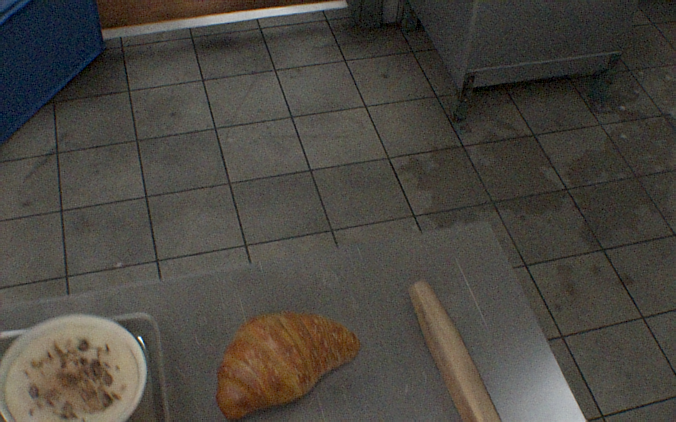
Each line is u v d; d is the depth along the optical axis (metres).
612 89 2.380
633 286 1.910
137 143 2.154
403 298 0.845
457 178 2.116
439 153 2.173
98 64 2.360
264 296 0.840
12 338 0.774
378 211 2.032
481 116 2.276
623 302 1.878
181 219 1.990
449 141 2.204
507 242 1.983
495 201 2.069
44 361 0.727
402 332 0.818
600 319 1.845
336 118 2.245
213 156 2.133
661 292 1.901
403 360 0.797
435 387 0.779
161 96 2.278
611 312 1.859
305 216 2.012
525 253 1.963
